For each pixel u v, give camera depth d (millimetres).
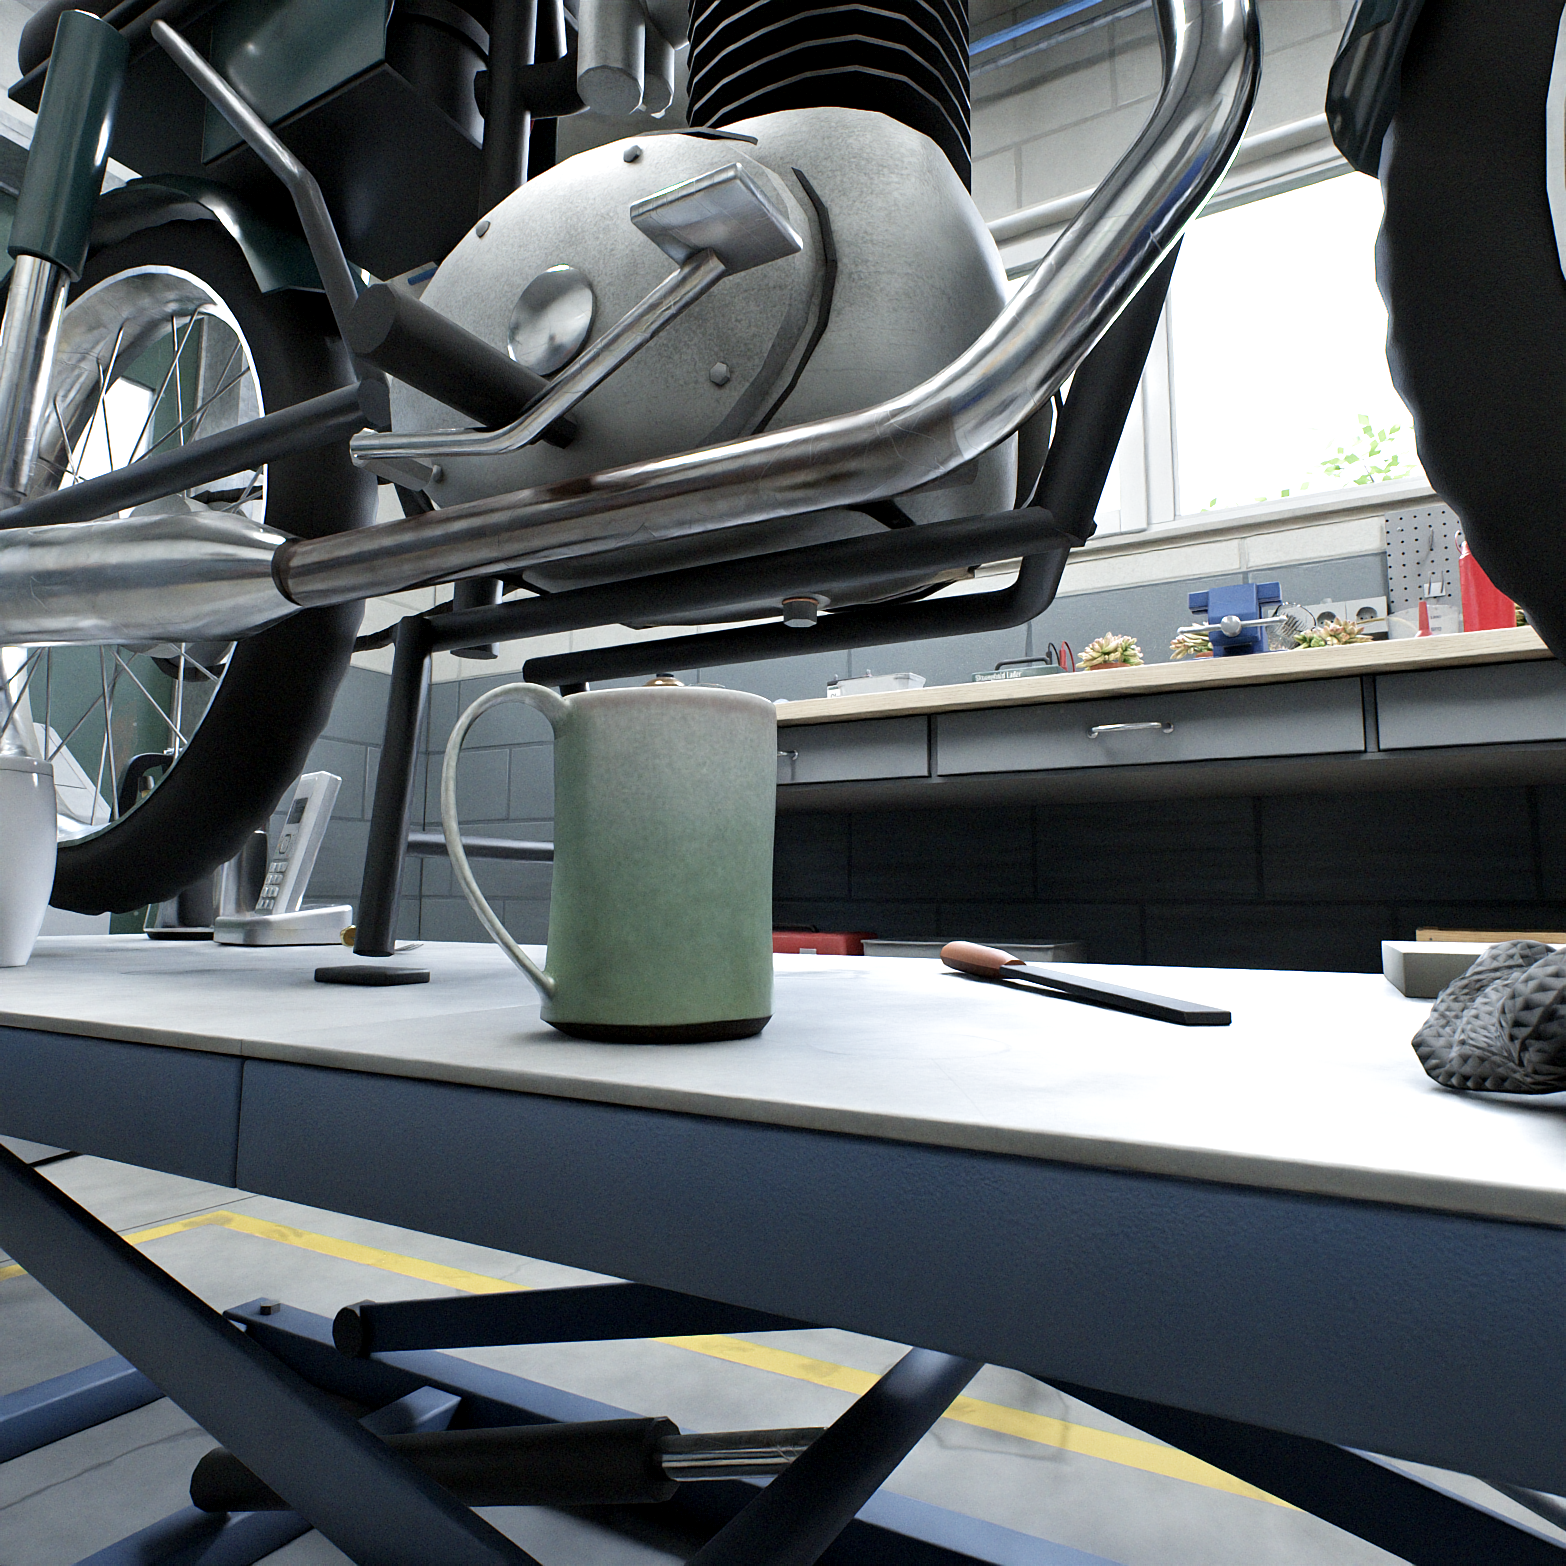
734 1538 434
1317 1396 188
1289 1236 193
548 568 616
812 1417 1009
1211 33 401
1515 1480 173
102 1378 995
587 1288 901
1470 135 429
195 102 976
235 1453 470
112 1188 1787
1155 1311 202
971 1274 221
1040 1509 858
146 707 3021
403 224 894
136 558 616
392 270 960
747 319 500
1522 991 238
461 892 3489
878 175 509
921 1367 597
